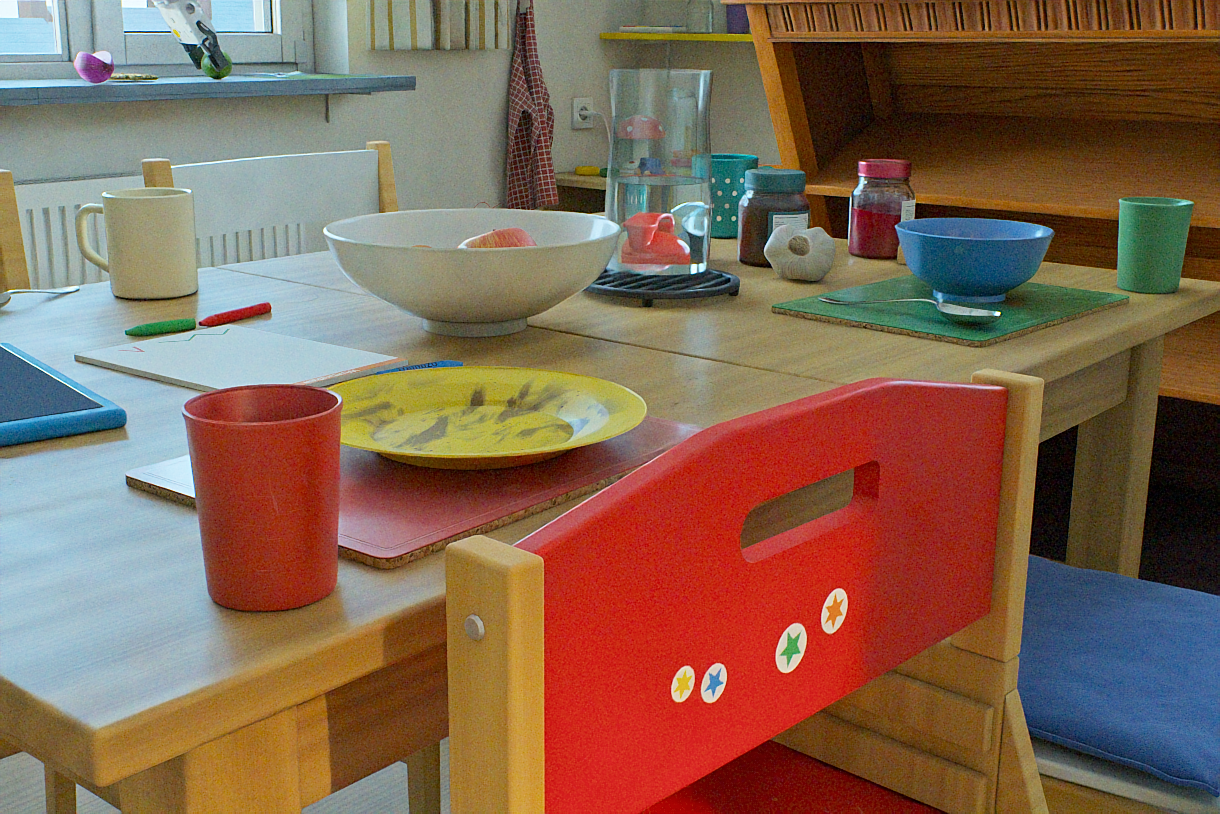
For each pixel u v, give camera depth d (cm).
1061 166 201.5
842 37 199.3
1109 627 127.2
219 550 63.2
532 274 112.7
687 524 65.1
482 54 374.4
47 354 112.5
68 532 73.5
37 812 189.0
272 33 339.4
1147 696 116.0
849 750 98.3
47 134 287.2
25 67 293.8
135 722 54.1
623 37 400.2
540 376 96.2
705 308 133.2
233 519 62.3
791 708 74.5
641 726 65.4
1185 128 200.8
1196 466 235.2
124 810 66.1
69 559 69.8
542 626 57.4
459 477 80.9
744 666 70.6
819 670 75.9
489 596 56.6
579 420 89.4
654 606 64.5
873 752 96.9
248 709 58.1
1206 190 185.1
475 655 57.9
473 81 373.6
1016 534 87.7
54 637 61.0
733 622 69.2
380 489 78.7
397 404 92.1
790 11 202.7
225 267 152.9
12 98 259.9
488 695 57.8
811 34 202.6
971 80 220.8
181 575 67.9
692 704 68.0
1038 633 126.2
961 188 204.3
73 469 83.8
